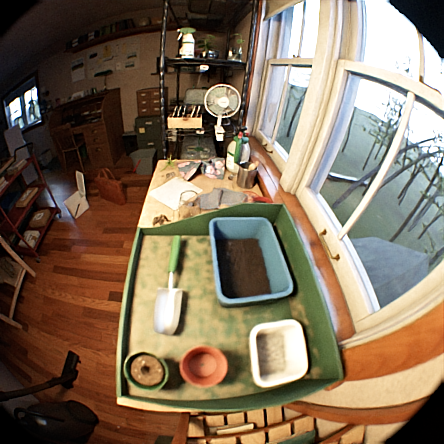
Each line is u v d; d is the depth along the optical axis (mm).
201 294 454
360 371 171
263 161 868
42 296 961
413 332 95
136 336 352
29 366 465
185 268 505
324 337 270
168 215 654
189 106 1117
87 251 1366
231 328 393
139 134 2166
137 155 2259
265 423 463
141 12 994
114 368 761
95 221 1621
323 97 396
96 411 466
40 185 1272
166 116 2274
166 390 266
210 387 282
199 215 525
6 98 1076
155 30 1385
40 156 2356
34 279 1037
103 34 1099
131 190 2006
